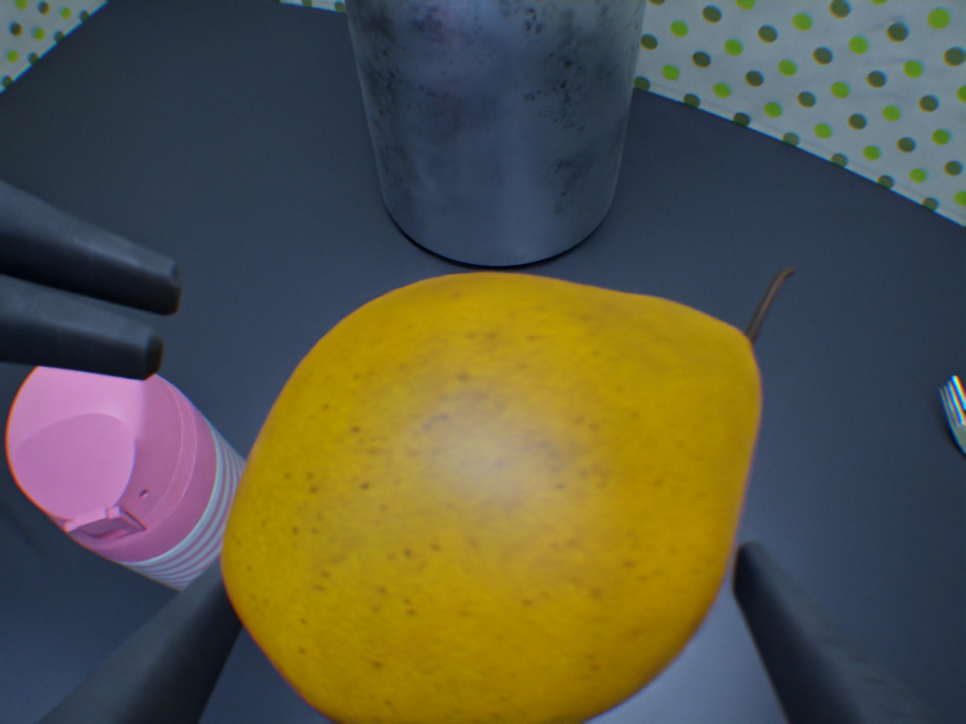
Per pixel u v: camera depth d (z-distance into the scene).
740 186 0.465
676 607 0.066
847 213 0.453
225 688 0.306
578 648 0.062
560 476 0.063
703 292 0.419
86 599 0.327
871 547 0.331
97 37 0.625
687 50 0.468
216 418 0.385
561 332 0.073
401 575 0.062
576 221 0.407
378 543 0.063
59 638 0.314
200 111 0.531
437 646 0.061
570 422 0.066
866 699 0.053
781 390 0.383
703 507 0.070
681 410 0.074
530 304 0.076
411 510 0.063
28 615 0.319
